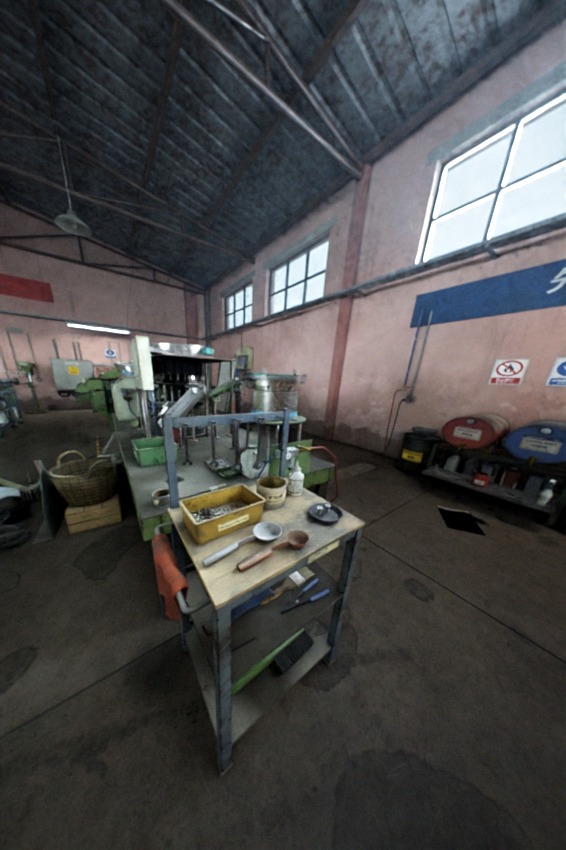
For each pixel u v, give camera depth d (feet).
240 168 10.822
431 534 5.323
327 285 12.387
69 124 10.291
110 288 20.132
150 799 1.853
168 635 3.029
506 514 6.308
